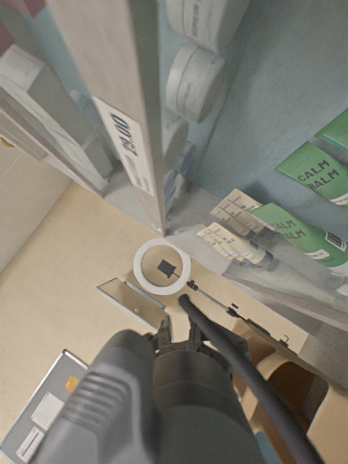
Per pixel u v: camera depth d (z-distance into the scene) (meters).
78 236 1.347
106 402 0.064
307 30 0.156
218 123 0.299
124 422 0.065
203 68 0.176
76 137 0.360
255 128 0.268
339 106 0.189
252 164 0.337
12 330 1.258
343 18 0.140
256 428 0.260
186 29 0.140
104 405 0.064
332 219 0.341
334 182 0.192
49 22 0.321
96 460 0.064
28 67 0.244
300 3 0.146
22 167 0.992
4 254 1.232
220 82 0.203
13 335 1.253
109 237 1.346
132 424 0.064
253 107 0.242
